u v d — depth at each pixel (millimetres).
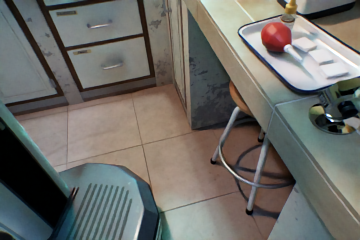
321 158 355
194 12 744
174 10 1239
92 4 1348
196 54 1176
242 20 593
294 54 453
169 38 1546
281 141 430
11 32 1355
